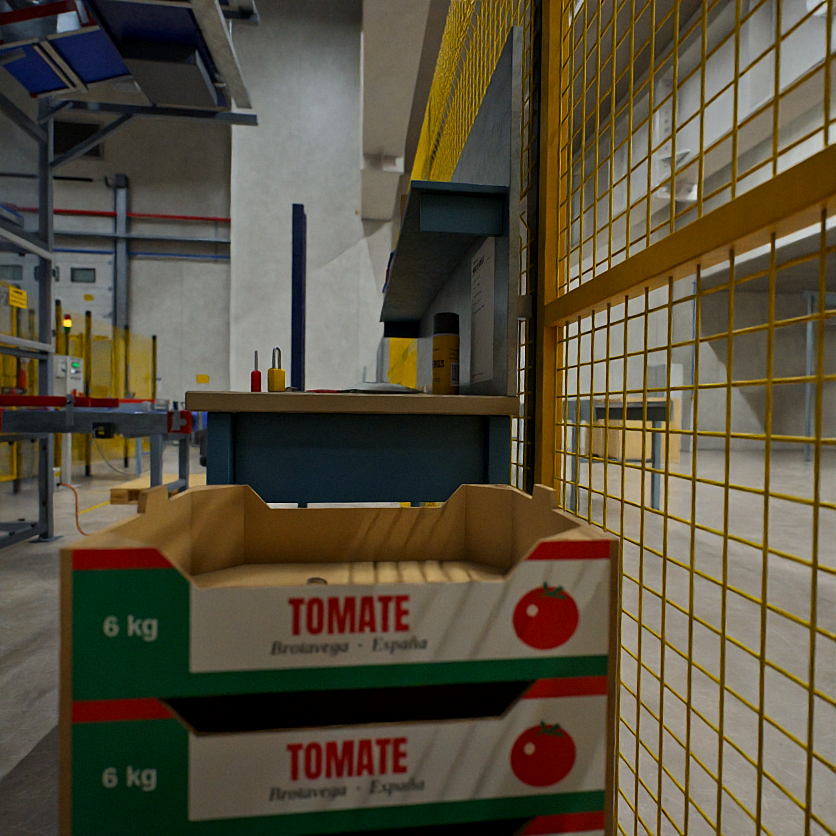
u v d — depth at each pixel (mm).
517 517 619
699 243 517
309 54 9798
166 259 12414
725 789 506
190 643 358
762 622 455
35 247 3119
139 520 455
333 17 9836
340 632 370
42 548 3150
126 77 3195
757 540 3584
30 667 1711
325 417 938
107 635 352
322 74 9832
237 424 920
